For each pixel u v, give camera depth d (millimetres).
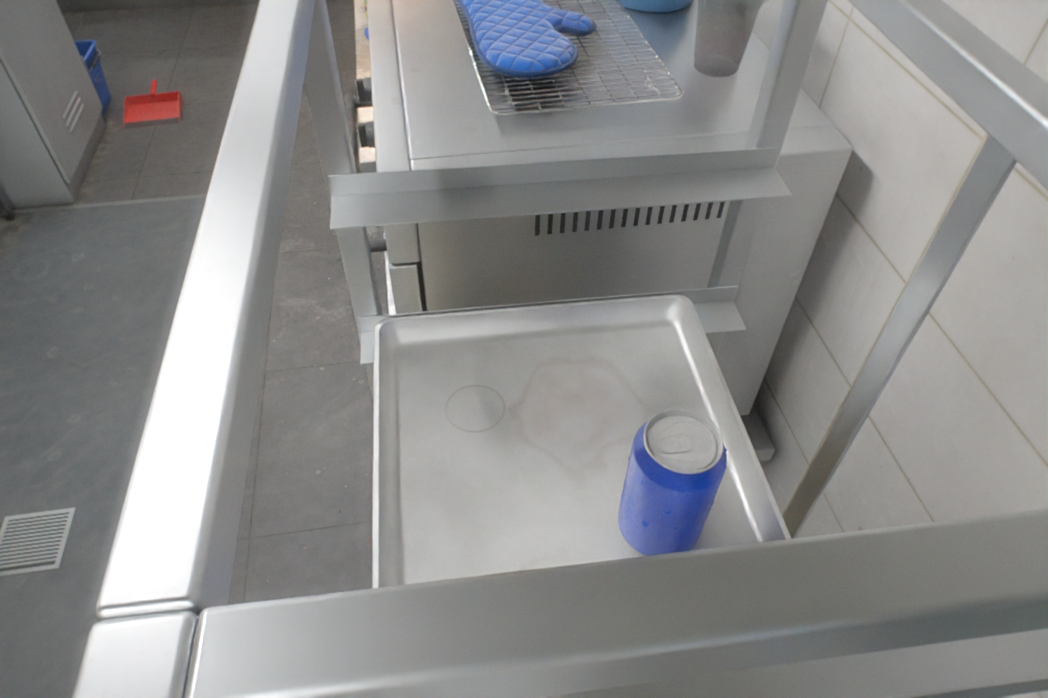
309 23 441
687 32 1119
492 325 734
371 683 166
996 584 184
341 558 1928
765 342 1157
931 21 412
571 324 744
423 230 887
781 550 189
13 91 2611
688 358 719
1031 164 349
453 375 702
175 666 168
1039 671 360
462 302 985
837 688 353
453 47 1075
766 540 582
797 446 1232
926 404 894
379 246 1006
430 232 891
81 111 3073
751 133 651
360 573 1900
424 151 886
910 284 478
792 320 1200
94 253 2751
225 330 241
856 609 179
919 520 933
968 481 837
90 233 2832
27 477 2083
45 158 2811
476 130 920
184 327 241
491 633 174
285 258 2747
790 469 1266
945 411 862
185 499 198
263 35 389
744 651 180
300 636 173
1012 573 186
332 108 565
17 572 1887
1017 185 722
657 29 1125
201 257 266
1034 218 707
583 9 1131
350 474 2104
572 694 350
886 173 920
